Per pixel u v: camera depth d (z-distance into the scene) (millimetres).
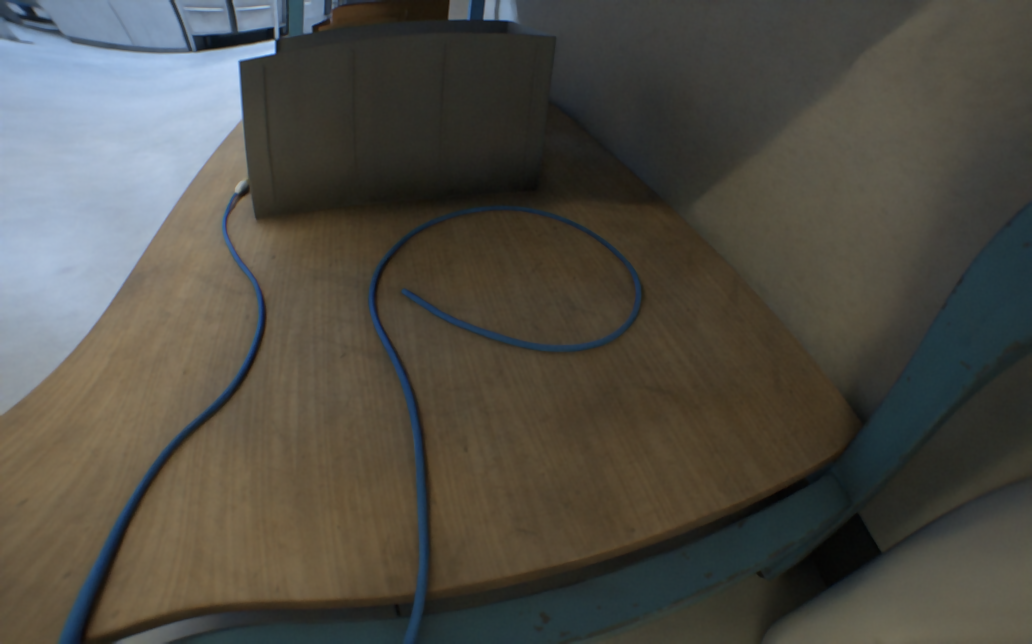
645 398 344
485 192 561
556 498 274
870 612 217
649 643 363
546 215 534
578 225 519
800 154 420
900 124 285
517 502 269
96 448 231
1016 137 219
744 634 363
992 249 183
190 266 402
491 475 282
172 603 175
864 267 365
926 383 231
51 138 1223
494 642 215
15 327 540
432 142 498
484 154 528
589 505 272
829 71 343
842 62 324
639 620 233
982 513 176
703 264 500
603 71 792
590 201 582
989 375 199
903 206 304
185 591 180
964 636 170
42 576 179
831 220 398
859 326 380
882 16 275
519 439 305
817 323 438
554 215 531
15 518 197
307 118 427
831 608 257
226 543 208
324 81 408
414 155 501
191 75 2441
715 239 589
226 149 664
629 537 257
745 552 269
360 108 444
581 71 877
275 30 3868
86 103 1662
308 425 289
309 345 344
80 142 1227
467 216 519
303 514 239
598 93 827
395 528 245
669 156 655
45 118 1392
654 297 441
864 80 307
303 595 199
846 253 386
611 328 400
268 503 238
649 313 422
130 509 203
